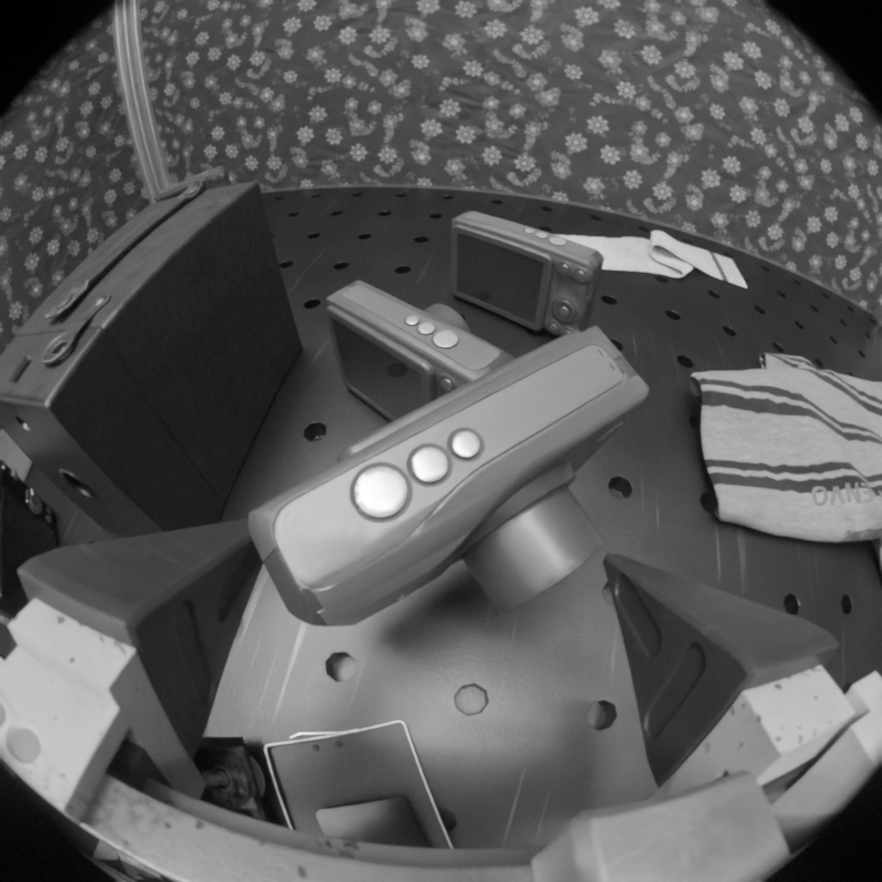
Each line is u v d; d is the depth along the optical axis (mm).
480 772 121
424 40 276
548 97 304
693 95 250
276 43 281
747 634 52
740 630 54
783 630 51
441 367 159
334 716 134
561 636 152
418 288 290
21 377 90
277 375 228
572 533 90
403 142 376
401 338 167
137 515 136
